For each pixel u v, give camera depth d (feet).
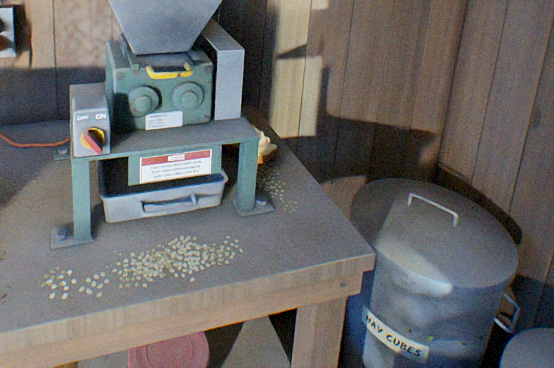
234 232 2.783
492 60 4.689
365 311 4.185
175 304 2.350
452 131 5.211
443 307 3.702
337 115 4.847
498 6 4.605
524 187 4.398
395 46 4.842
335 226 2.868
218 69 2.927
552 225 4.150
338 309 2.864
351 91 4.821
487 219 4.260
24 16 3.709
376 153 5.132
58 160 3.420
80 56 3.919
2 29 3.472
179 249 2.635
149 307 2.308
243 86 4.439
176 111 2.876
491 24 4.688
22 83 3.835
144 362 3.219
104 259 2.544
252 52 4.376
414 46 4.914
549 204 4.171
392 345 3.991
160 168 2.696
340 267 2.618
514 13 4.445
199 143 2.737
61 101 3.968
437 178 5.447
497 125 4.659
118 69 2.716
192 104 2.824
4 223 2.777
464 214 4.265
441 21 4.934
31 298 2.290
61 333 2.199
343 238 2.772
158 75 2.559
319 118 4.790
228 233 2.773
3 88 3.801
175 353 3.290
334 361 2.972
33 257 2.538
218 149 2.780
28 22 3.729
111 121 2.888
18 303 2.260
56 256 2.551
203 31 3.266
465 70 5.014
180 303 2.357
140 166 2.656
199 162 2.762
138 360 3.224
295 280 2.544
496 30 4.635
